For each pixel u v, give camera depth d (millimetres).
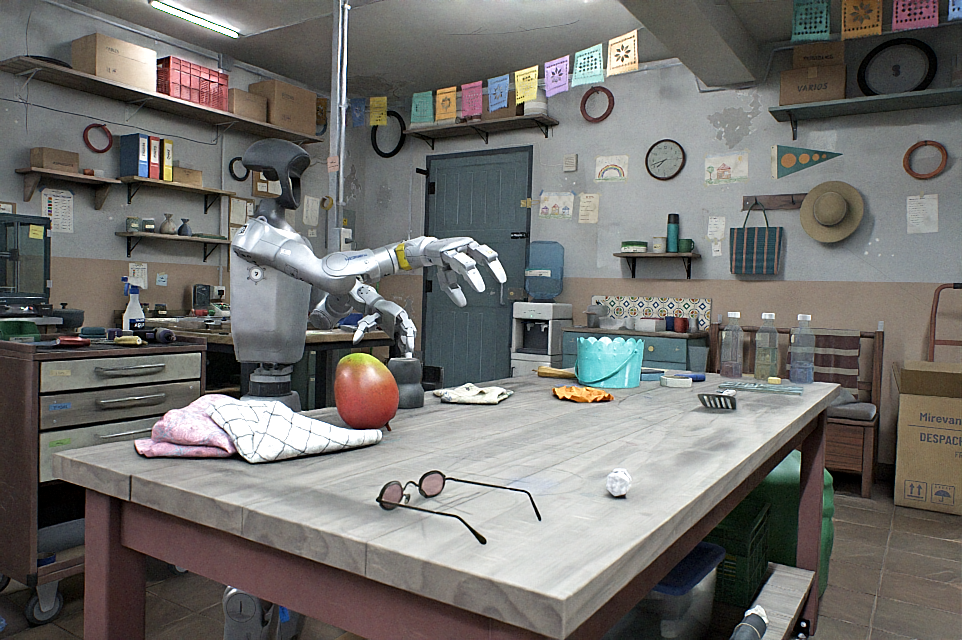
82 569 2113
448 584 628
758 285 4429
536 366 4811
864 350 4118
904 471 3536
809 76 3991
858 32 3207
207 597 2279
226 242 4772
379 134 6082
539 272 4822
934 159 3920
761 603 1889
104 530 982
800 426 1539
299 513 761
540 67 4974
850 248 4149
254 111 4822
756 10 3889
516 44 4531
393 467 972
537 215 5265
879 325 4071
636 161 4846
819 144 4230
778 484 2345
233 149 5022
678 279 4701
